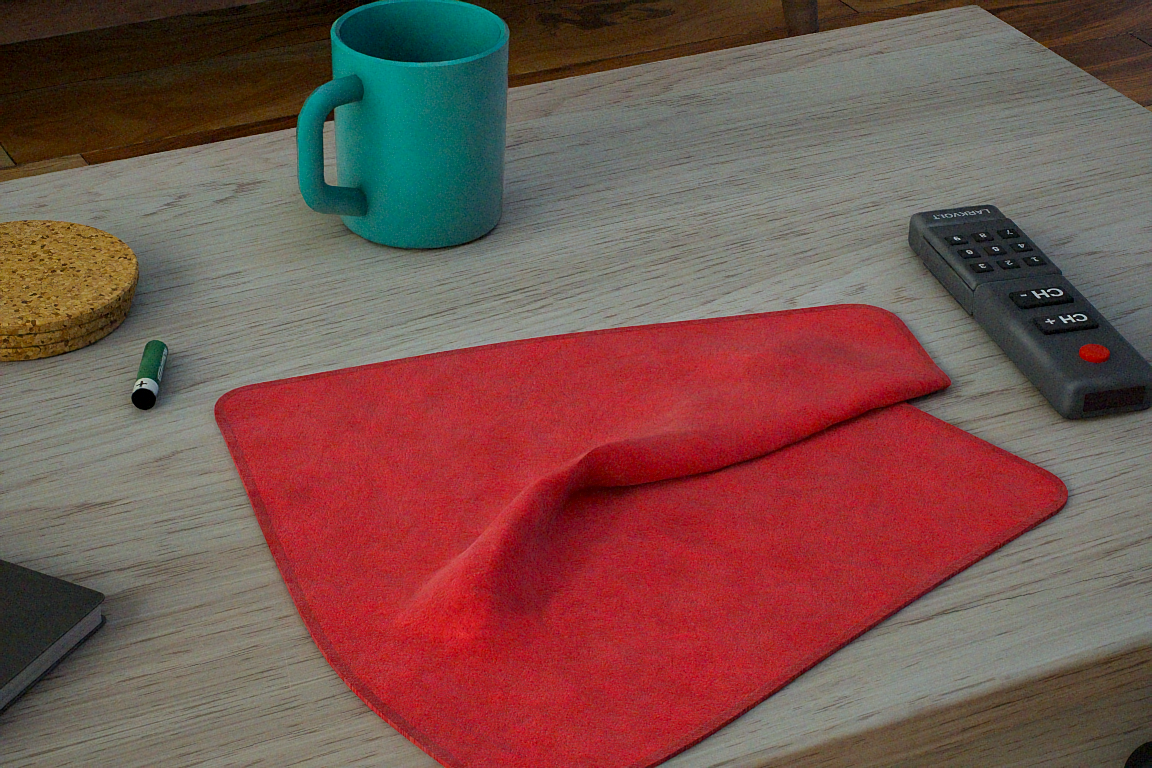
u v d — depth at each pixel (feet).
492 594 3.282
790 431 3.657
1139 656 3.325
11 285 3.908
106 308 3.874
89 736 3.096
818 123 4.602
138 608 3.319
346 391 3.770
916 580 3.399
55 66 8.364
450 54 4.252
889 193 4.374
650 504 3.533
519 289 4.059
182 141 7.914
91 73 8.323
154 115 8.066
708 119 4.605
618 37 8.663
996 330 3.923
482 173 4.135
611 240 4.206
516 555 3.345
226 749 3.082
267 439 3.655
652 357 3.872
